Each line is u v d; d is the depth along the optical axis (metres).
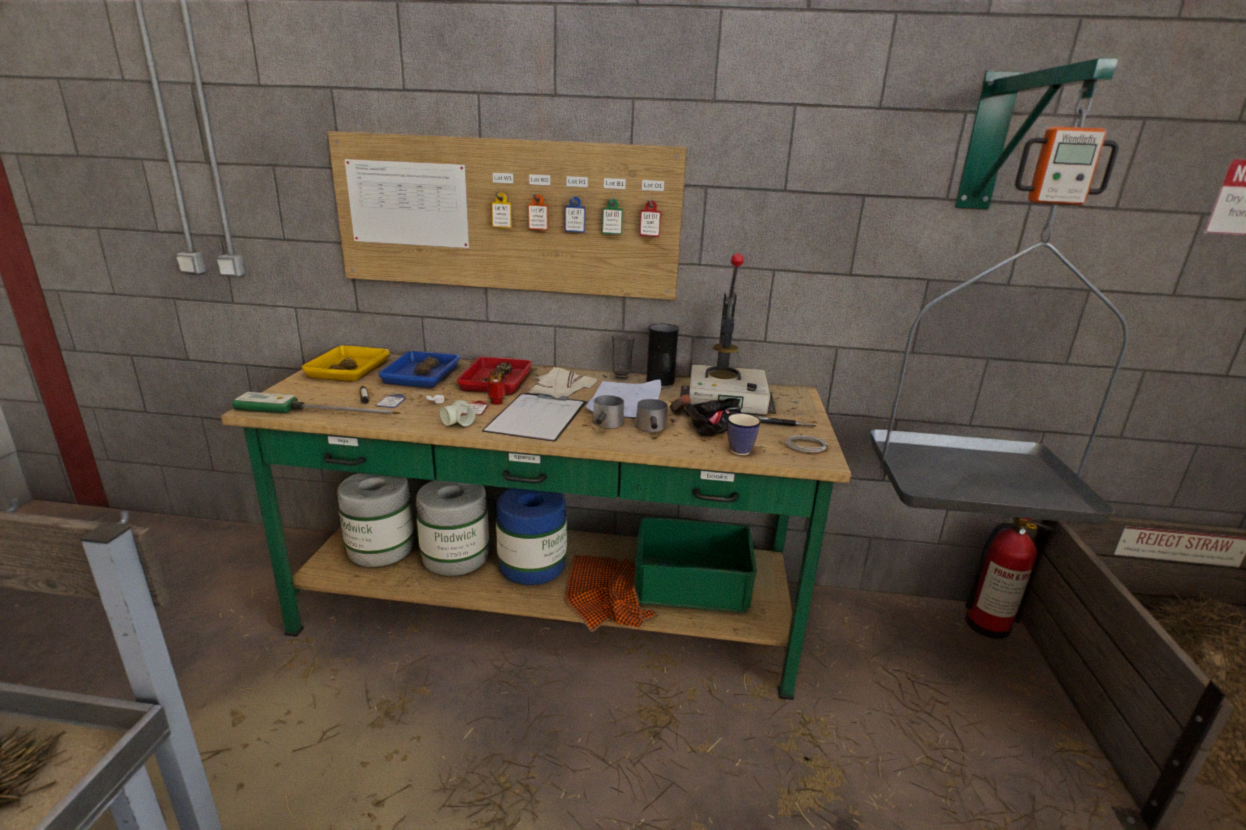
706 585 2.187
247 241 2.413
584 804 1.769
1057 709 2.132
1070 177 1.521
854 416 2.380
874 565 2.610
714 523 2.414
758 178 2.110
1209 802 1.843
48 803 0.881
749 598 2.212
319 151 2.252
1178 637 2.122
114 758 0.902
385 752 1.890
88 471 2.932
